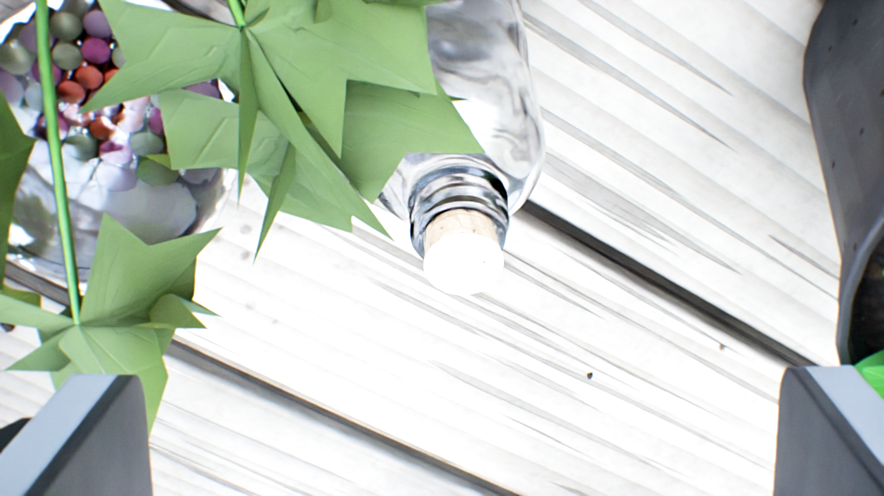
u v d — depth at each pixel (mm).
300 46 131
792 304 408
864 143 287
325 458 440
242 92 131
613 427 438
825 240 392
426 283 394
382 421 430
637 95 356
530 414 432
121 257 162
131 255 163
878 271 281
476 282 259
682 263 395
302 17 131
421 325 404
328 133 134
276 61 131
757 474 459
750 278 400
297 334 404
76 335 165
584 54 347
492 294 398
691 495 464
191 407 422
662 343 415
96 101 137
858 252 263
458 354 413
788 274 400
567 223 399
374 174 151
